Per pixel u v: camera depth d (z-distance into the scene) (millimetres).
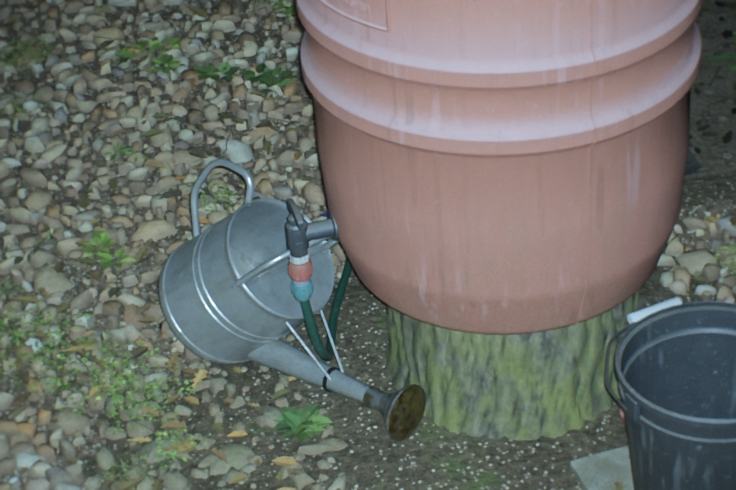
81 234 3506
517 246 2631
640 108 2565
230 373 3126
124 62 4059
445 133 2534
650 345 2741
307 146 3727
